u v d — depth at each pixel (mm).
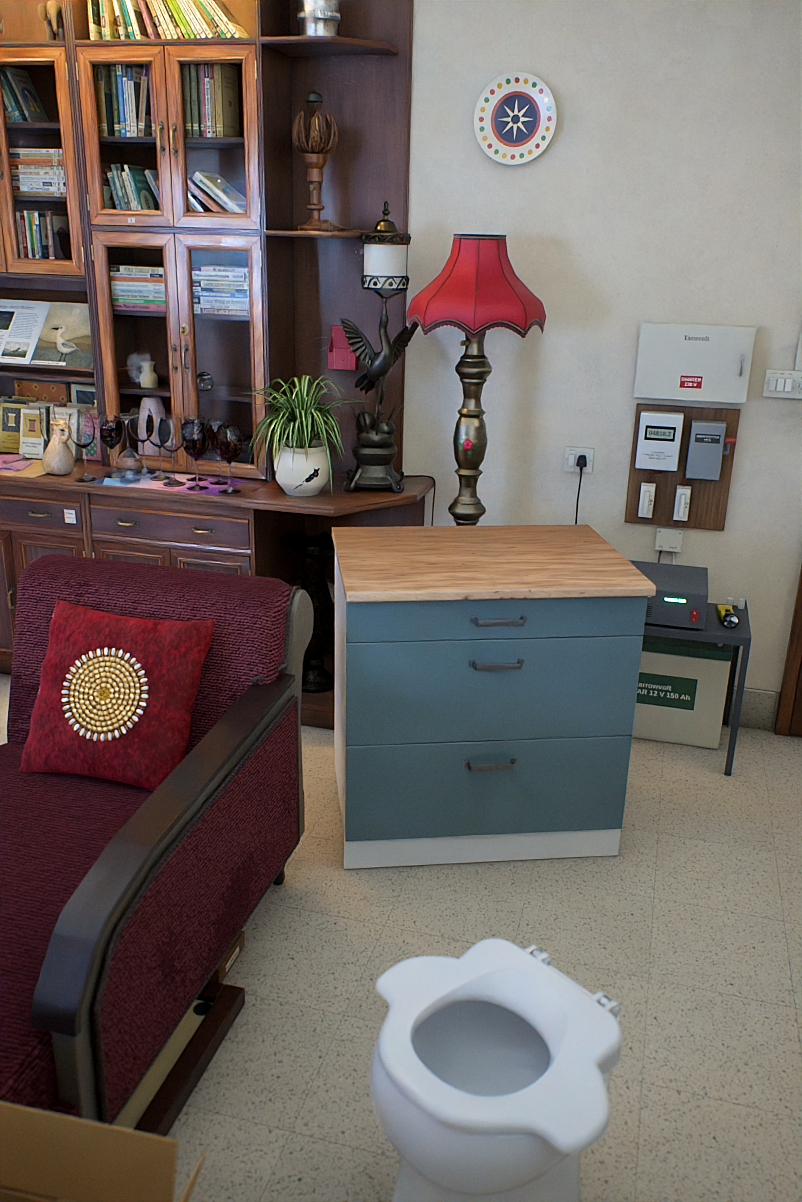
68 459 3705
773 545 3569
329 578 4059
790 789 3379
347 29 3387
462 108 3380
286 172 3532
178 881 2021
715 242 3309
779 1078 2221
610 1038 1664
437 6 3303
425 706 2732
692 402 3486
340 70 3434
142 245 3548
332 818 3147
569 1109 1564
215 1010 2305
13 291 4007
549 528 3154
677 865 2955
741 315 3358
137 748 2394
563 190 3378
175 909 2022
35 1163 1360
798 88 3115
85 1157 1342
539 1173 1581
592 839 2961
